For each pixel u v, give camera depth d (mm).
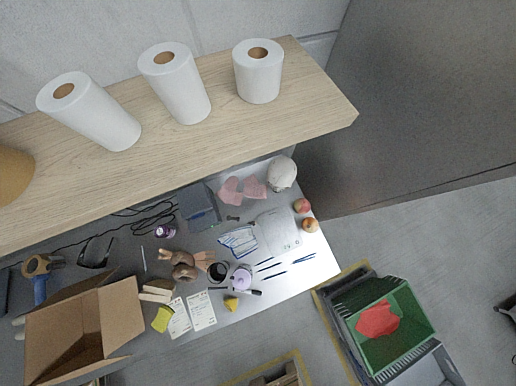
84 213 184
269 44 195
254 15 253
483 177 203
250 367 1189
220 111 231
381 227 1541
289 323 1290
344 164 499
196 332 557
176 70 150
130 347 539
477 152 199
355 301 1010
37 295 555
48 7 163
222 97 241
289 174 577
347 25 304
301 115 227
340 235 1524
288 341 1246
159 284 568
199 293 600
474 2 154
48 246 660
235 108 233
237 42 283
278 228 664
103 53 222
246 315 576
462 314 1267
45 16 168
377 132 342
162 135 219
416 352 857
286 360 1201
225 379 1163
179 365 1194
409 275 1389
